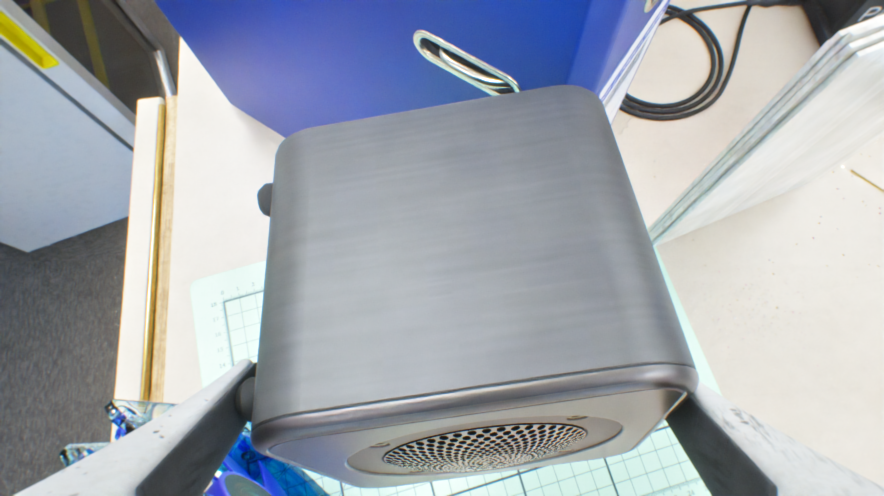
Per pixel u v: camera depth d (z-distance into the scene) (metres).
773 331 0.328
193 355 0.330
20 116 0.962
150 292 0.366
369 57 0.200
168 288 0.371
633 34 0.157
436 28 0.160
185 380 0.325
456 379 0.095
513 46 0.146
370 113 0.245
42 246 1.324
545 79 0.150
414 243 0.111
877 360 0.321
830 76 0.183
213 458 0.102
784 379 0.318
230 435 0.110
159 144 0.404
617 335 0.096
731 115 0.378
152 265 0.372
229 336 0.330
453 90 0.184
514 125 0.124
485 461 0.124
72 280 1.313
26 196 1.147
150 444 0.090
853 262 0.341
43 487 0.078
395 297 0.105
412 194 0.117
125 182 1.230
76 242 1.346
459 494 0.299
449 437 0.112
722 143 0.371
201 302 0.338
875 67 0.186
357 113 0.255
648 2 0.142
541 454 0.130
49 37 0.886
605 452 0.155
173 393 0.322
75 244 1.344
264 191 0.138
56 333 1.271
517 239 0.108
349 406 0.095
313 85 0.258
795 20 0.403
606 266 0.103
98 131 1.063
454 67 0.166
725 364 0.322
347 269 0.110
